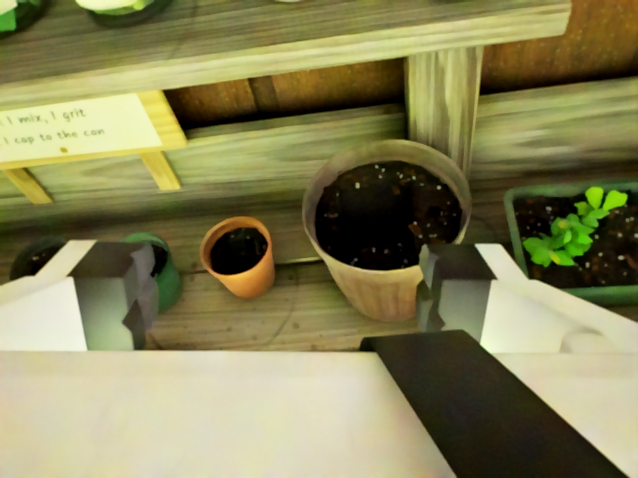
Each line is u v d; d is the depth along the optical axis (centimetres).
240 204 76.0
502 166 69.5
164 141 63.5
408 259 52.1
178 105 66.9
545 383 5.0
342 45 33.1
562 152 67.3
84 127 61.6
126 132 62.2
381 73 62.9
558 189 63.0
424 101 54.7
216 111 67.7
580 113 62.0
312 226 56.4
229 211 76.5
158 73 34.9
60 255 9.4
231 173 70.6
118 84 35.6
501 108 61.4
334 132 64.5
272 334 64.3
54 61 36.4
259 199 75.1
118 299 8.9
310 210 57.5
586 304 8.0
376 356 5.5
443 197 55.7
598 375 5.2
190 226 76.1
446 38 32.7
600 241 59.1
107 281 8.8
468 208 51.7
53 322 8.5
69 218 78.7
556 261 54.3
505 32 32.4
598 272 57.0
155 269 65.1
